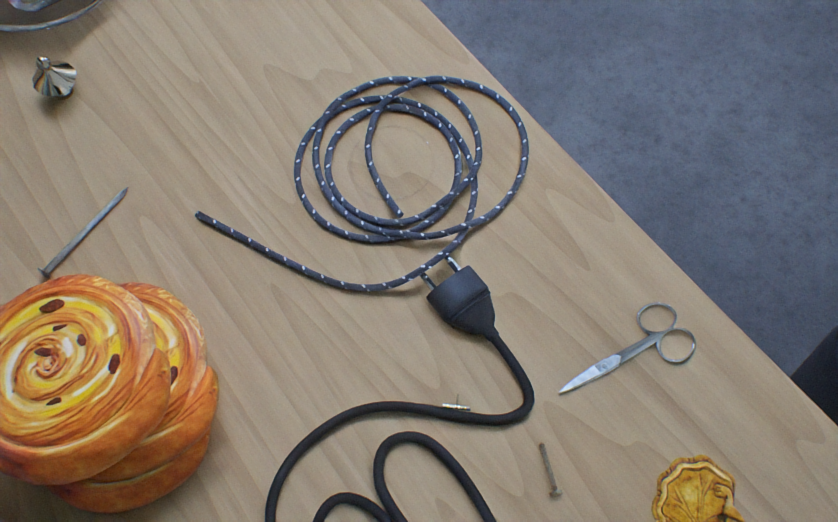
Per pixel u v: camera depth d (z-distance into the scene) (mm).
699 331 546
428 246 578
